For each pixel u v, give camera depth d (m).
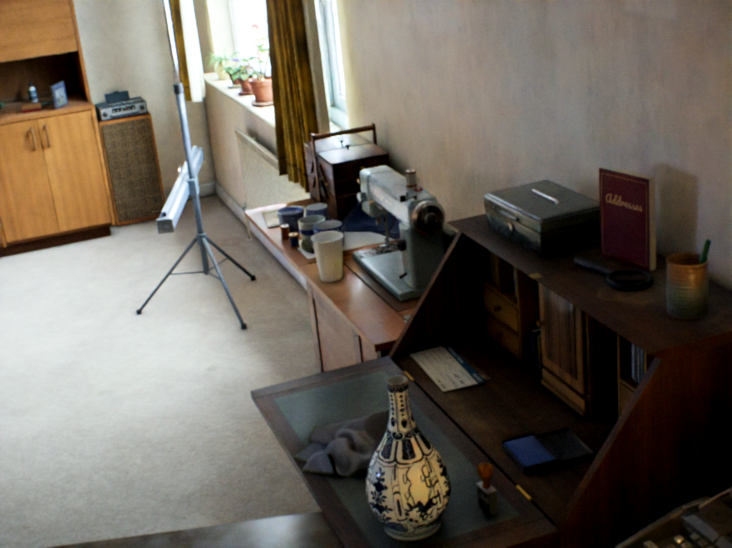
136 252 5.828
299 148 4.013
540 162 2.666
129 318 4.978
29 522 3.471
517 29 2.633
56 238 6.039
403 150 3.536
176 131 6.511
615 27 2.234
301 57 3.768
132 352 4.624
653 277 2.116
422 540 1.890
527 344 2.466
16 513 3.528
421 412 2.311
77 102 5.929
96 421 4.072
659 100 2.142
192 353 4.556
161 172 6.554
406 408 1.843
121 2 6.184
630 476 1.893
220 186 6.559
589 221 2.279
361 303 2.881
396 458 1.845
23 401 4.287
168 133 6.498
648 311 1.973
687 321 1.918
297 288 5.122
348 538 1.918
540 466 2.052
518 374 2.430
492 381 2.411
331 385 2.470
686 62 2.035
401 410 1.840
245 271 5.203
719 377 1.895
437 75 3.149
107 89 6.301
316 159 3.586
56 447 3.914
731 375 1.903
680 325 1.906
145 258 5.724
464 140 3.066
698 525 1.770
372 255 3.131
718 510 1.787
